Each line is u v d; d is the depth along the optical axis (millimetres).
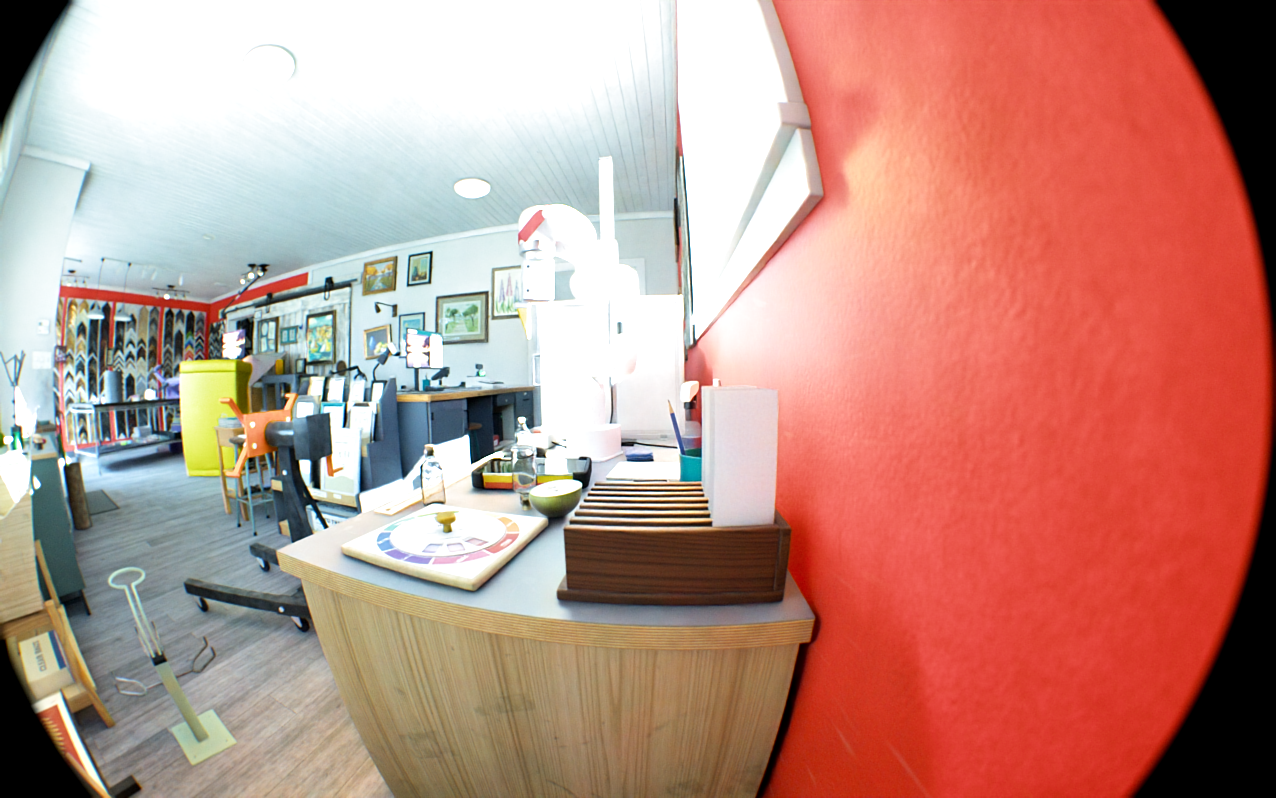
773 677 294
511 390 3613
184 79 867
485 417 3279
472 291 4383
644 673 311
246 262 3978
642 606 330
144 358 3714
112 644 418
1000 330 109
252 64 1046
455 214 3848
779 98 298
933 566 146
